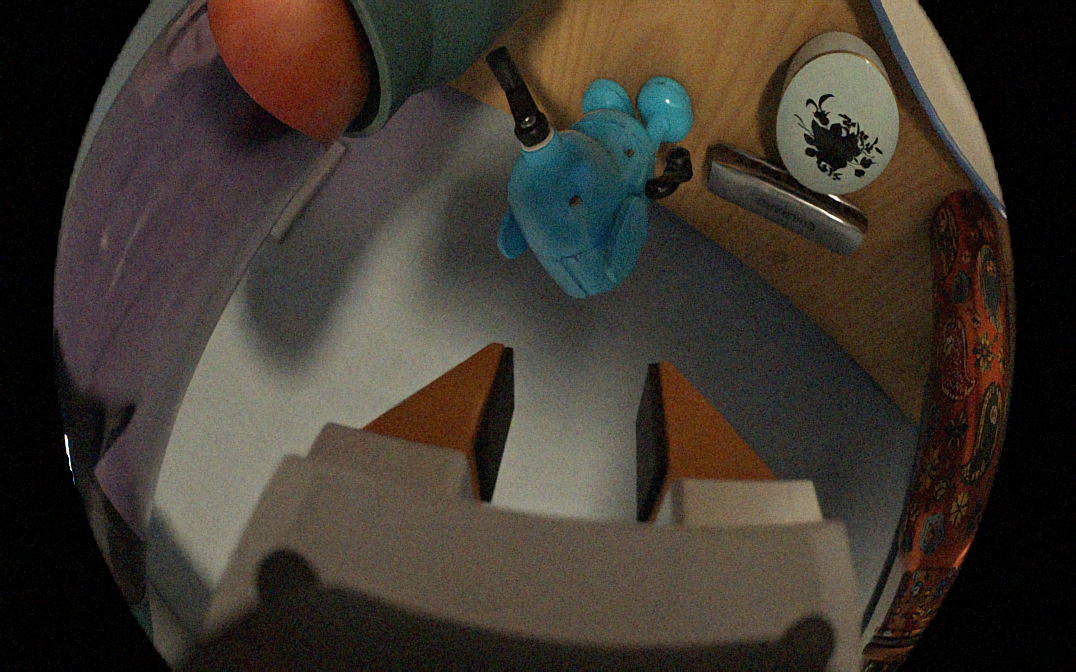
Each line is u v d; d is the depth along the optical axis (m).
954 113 0.071
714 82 0.178
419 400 0.069
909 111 0.107
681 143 0.227
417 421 0.065
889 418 0.298
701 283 0.299
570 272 0.186
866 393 0.299
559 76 0.232
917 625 0.050
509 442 0.256
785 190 0.185
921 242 0.153
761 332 0.297
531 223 0.170
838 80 0.108
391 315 0.265
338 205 0.279
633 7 0.165
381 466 0.054
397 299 0.268
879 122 0.106
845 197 0.178
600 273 0.187
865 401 0.297
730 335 0.292
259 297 0.255
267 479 0.227
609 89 0.210
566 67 0.223
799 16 0.117
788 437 0.279
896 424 0.298
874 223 0.174
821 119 0.126
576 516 0.249
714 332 0.291
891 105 0.098
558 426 0.262
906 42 0.072
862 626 0.240
